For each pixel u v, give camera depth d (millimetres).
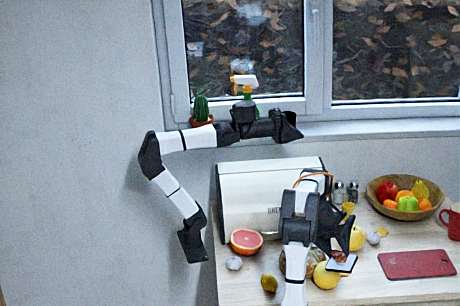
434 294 2044
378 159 2486
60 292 2926
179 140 2097
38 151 2515
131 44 2251
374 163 2498
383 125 2459
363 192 2551
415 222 2358
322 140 2450
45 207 2666
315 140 2451
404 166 2498
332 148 2468
